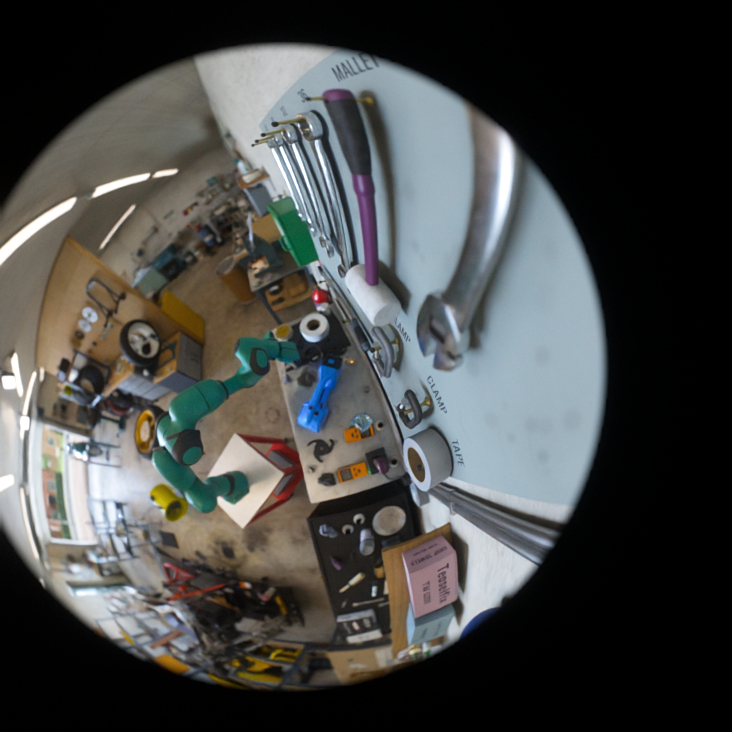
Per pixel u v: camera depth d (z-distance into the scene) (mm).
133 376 1977
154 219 3330
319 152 148
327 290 1240
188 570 1187
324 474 728
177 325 2266
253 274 1619
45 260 502
